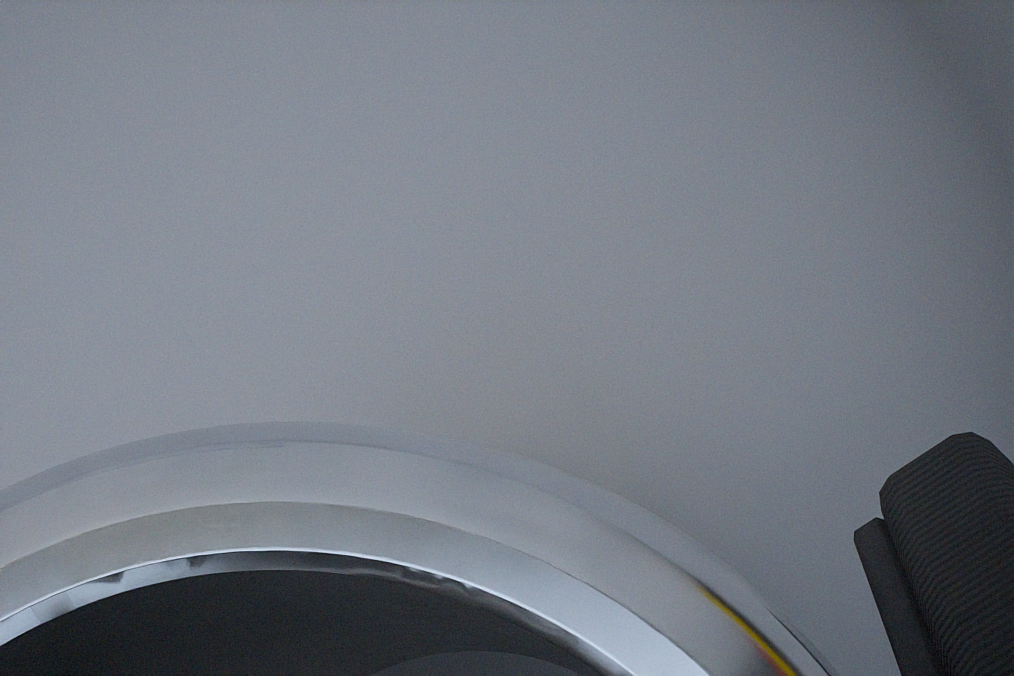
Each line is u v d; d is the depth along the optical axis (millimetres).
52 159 104
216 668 66
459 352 101
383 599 53
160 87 104
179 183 103
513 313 101
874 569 61
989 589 55
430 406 101
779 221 99
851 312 99
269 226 102
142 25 104
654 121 101
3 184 104
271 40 103
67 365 103
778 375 99
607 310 100
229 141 103
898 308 98
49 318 103
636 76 101
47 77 104
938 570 57
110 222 103
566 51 101
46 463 102
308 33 103
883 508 63
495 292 101
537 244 101
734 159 100
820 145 100
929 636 57
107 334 103
